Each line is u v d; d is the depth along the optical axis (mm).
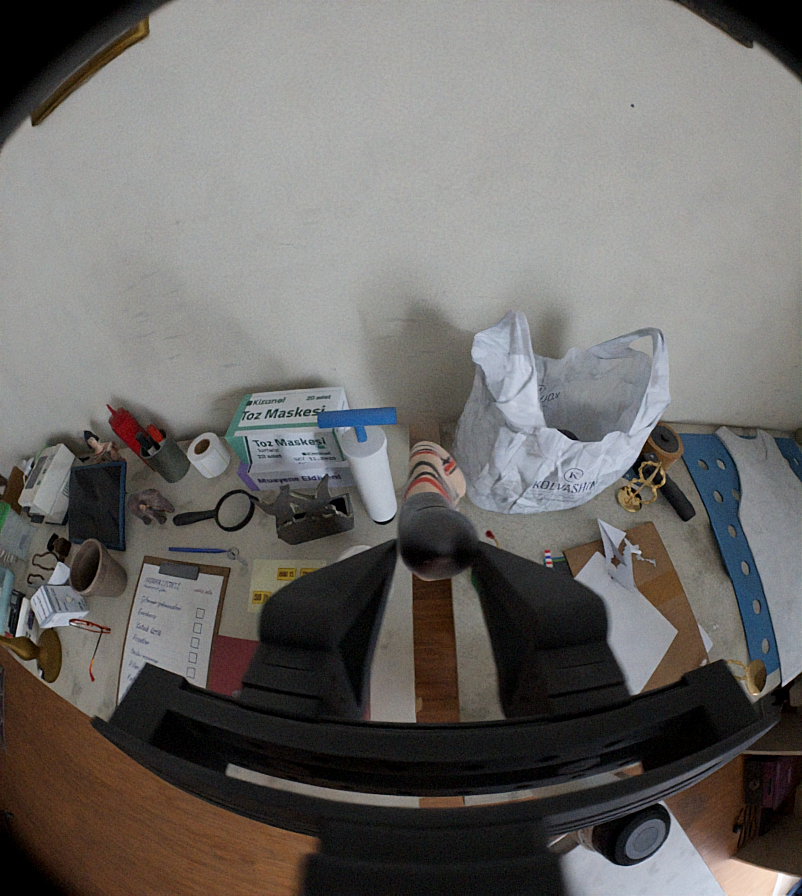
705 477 557
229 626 418
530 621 69
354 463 364
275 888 437
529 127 221
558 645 64
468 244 363
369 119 216
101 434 598
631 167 239
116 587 404
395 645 415
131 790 552
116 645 368
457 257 380
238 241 323
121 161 158
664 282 378
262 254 347
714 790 554
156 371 480
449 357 529
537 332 485
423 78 174
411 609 445
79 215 186
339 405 492
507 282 411
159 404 552
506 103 198
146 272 316
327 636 65
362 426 344
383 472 399
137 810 496
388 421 331
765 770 435
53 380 414
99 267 274
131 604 414
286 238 334
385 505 461
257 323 441
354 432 374
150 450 508
